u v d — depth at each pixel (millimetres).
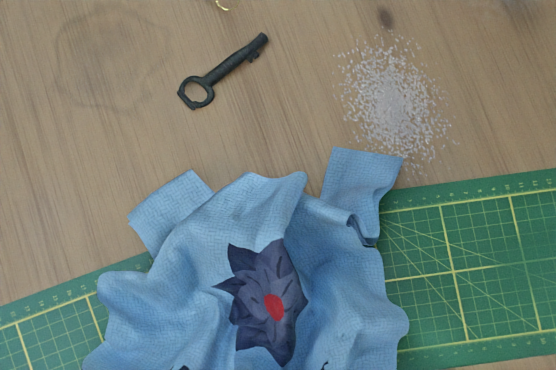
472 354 872
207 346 830
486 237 903
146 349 859
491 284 890
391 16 970
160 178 922
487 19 968
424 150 930
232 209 834
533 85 949
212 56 957
